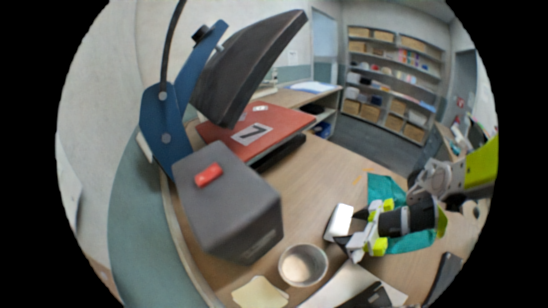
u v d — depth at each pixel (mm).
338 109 3104
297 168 489
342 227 240
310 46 1592
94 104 79
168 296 61
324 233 290
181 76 259
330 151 551
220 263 232
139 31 340
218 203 125
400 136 1969
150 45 479
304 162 511
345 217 258
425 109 1478
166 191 378
